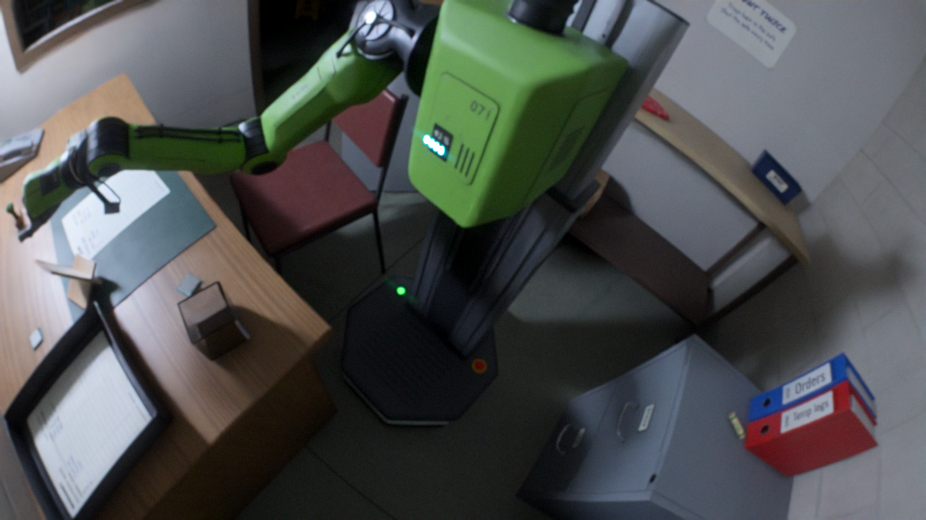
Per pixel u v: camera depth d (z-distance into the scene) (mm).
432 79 329
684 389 662
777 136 1162
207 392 393
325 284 1357
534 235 608
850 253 779
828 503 369
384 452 1036
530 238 619
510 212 398
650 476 543
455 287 875
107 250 440
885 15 397
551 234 581
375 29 340
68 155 230
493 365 1080
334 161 1121
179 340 419
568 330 1536
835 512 326
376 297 1116
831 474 424
